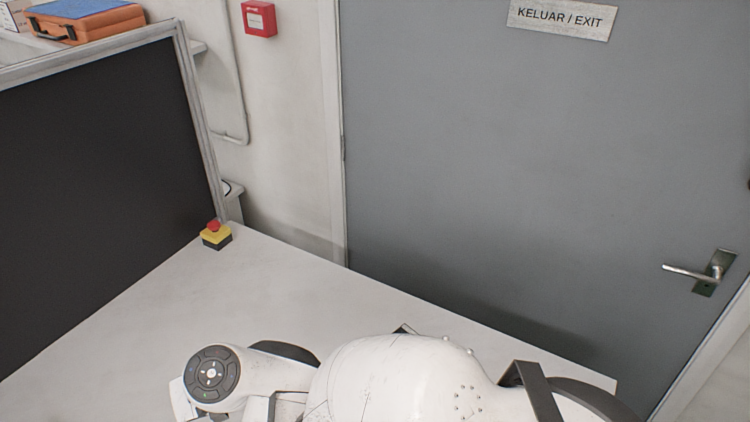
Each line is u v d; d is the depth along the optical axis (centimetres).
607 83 103.3
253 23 136.1
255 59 149.3
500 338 124.5
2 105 94.4
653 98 100.5
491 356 119.9
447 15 112.4
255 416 58.3
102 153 116.4
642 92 100.9
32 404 107.4
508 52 110.1
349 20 125.8
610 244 124.0
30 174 103.1
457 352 35.6
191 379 55.7
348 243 176.5
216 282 138.9
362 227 167.9
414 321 128.5
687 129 100.6
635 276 125.5
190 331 124.6
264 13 131.9
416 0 114.1
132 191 127.5
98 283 127.1
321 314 129.9
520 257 140.8
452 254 153.6
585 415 33.0
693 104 97.5
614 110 105.6
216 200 156.0
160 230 140.4
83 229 118.3
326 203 170.0
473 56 114.7
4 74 90.5
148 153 128.2
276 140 164.9
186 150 139.6
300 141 159.4
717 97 94.8
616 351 142.3
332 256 185.4
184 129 136.5
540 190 125.5
